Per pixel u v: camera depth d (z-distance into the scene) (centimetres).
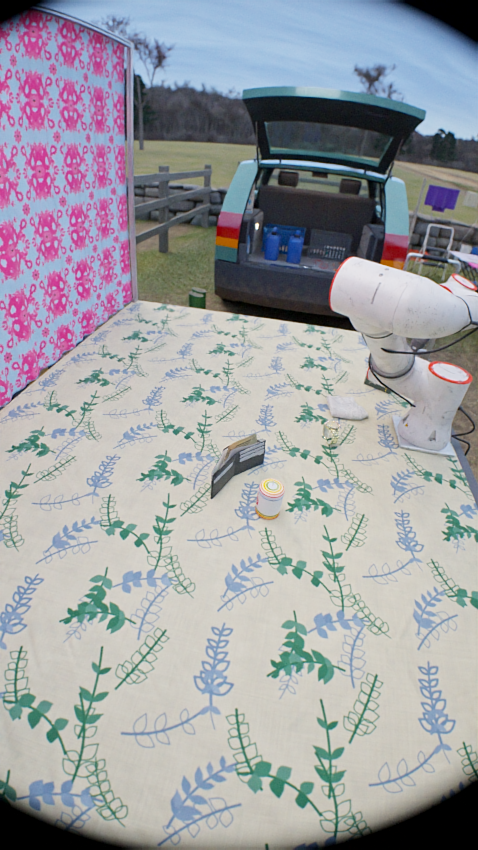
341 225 390.2
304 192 373.6
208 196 775.4
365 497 91.5
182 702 53.9
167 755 47.9
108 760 46.6
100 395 119.1
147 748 48.4
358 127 267.7
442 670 59.0
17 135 92.6
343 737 50.8
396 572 74.9
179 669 57.9
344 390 132.3
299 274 328.4
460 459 106.1
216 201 791.3
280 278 333.5
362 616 67.0
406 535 82.7
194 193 668.8
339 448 106.1
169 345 151.4
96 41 112.5
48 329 126.4
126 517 81.8
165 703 53.6
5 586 66.3
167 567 72.8
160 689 55.2
